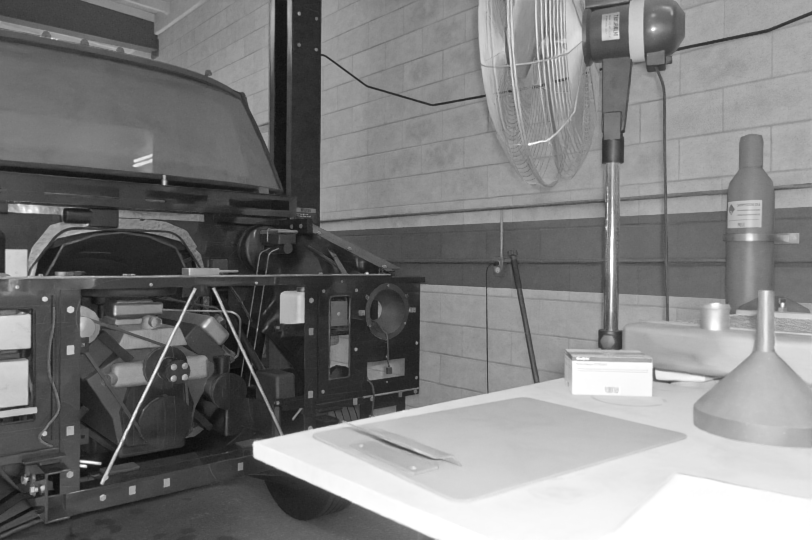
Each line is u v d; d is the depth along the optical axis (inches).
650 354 37.79
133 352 89.59
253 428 103.32
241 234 115.24
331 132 208.65
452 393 167.08
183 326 99.31
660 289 124.55
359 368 95.24
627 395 34.14
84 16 301.92
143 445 91.45
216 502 128.53
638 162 128.02
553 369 143.31
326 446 24.39
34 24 289.89
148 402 88.12
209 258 112.35
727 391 26.96
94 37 306.24
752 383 26.43
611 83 70.72
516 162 151.24
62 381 68.73
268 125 237.88
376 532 115.05
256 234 113.88
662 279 124.25
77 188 100.15
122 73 138.27
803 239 106.00
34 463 68.98
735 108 114.10
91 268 119.82
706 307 35.79
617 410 30.79
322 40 212.62
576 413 29.56
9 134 488.29
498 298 155.37
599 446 24.28
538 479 20.56
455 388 166.26
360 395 95.43
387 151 187.14
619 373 34.16
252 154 248.98
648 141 126.43
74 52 114.04
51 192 97.92
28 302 66.96
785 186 107.19
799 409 25.26
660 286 124.55
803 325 42.09
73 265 117.24
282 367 132.91
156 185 102.47
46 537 111.73
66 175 105.06
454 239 166.58
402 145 182.12
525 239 149.23
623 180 130.48
